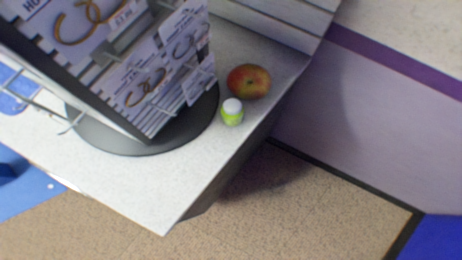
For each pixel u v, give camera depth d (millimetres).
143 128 505
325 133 1046
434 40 442
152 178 592
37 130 619
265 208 1445
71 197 1463
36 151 607
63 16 185
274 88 637
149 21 322
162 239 1412
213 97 619
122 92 313
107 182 591
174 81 482
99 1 206
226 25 676
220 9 616
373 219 1425
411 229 1347
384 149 920
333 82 710
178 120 603
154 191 586
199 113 609
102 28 228
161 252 1396
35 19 173
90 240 1411
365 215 1431
